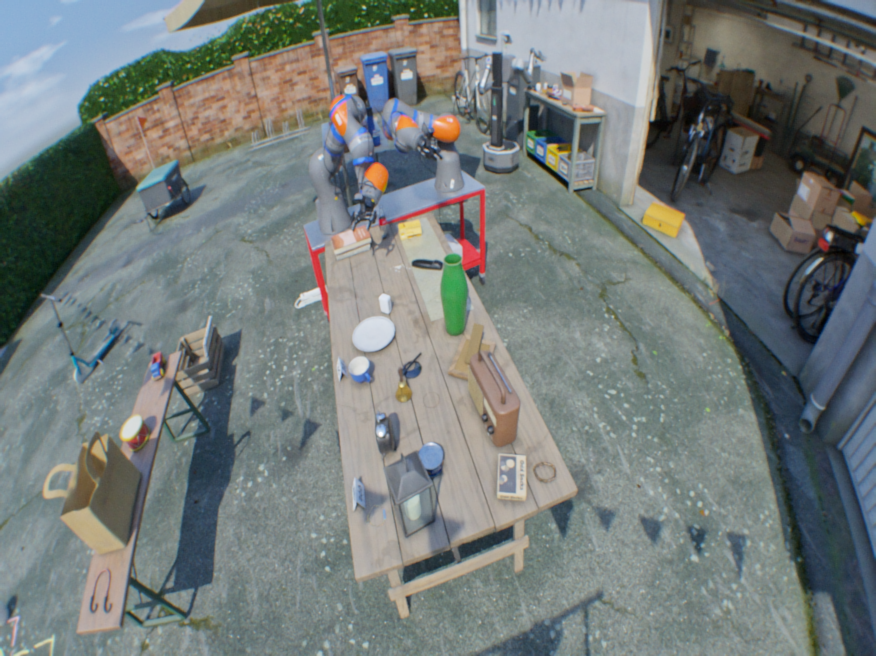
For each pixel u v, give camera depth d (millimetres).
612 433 2111
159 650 1490
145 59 6335
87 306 3850
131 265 4372
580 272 3167
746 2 2527
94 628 1119
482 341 1555
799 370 2213
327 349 2808
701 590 1478
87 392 2783
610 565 1640
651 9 2752
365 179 1866
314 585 1717
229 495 2063
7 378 3121
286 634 1568
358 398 1440
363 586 1704
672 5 5462
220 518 1968
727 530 1628
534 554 1729
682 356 2436
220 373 2736
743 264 3126
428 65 7990
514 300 2982
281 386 2603
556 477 1153
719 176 4601
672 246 3373
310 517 1953
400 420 1356
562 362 2511
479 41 6459
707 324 2623
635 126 3431
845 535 1424
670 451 1979
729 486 1777
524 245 3513
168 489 2104
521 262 3325
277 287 3449
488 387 1206
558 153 4256
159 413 1864
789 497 1659
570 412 2242
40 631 1461
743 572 1478
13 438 2482
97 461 1469
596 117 3747
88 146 5912
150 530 1920
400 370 1350
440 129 2376
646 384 2314
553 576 1650
